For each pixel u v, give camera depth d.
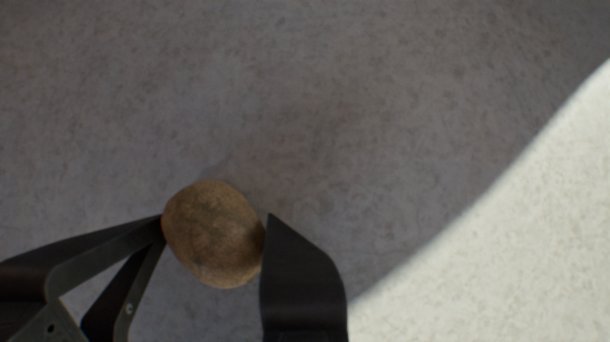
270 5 0.187
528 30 0.184
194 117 0.173
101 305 0.100
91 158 0.170
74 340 0.075
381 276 0.157
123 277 0.112
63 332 0.071
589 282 0.152
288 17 0.185
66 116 0.176
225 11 0.187
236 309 0.154
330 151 0.169
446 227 0.161
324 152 0.169
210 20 0.185
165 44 0.183
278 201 0.164
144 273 0.119
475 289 0.154
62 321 0.071
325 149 0.169
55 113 0.176
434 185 0.165
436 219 0.162
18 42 0.189
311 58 0.179
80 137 0.173
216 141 0.170
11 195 0.166
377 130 0.171
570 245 0.156
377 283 0.156
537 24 0.185
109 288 0.106
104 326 0.094
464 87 0.175
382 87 0.175
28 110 0.178
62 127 0.174
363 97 0.174
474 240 0.159
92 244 0.091
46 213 0.164
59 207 0.164
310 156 0.168
